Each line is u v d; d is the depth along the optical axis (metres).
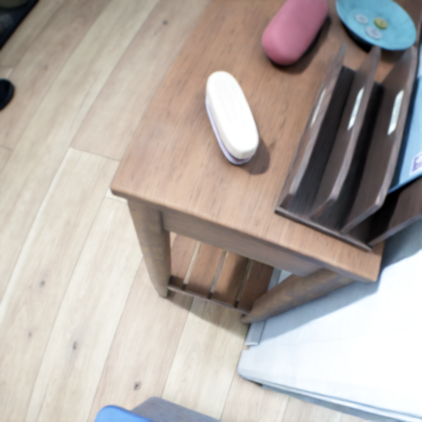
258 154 0.437
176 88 0.427
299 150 0.428
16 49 1.187
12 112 1.165
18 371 1.095
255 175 0.434
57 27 1.228
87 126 1.215
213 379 1.211
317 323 0.675
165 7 1.325
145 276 1.204
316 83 0.466
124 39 1.276
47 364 1.116
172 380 1.187
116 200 1.210
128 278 1.193
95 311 1.163
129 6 1.296
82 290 1.161
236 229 0.424
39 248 1.146
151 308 1.197
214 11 0.451
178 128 0.422
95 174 1.205
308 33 0.434
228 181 0.426
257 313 0.964
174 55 1.307
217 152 0.428
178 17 1.330
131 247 1.205
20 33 1.196
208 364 1.213
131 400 1.156
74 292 1.155
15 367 1.094
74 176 1.190
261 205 0.431
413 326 0.375
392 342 0.372
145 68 1.278
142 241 0.621
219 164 0.427
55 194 1.172
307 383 0.580
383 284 0.472
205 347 1.217
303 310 0.787
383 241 0.457
